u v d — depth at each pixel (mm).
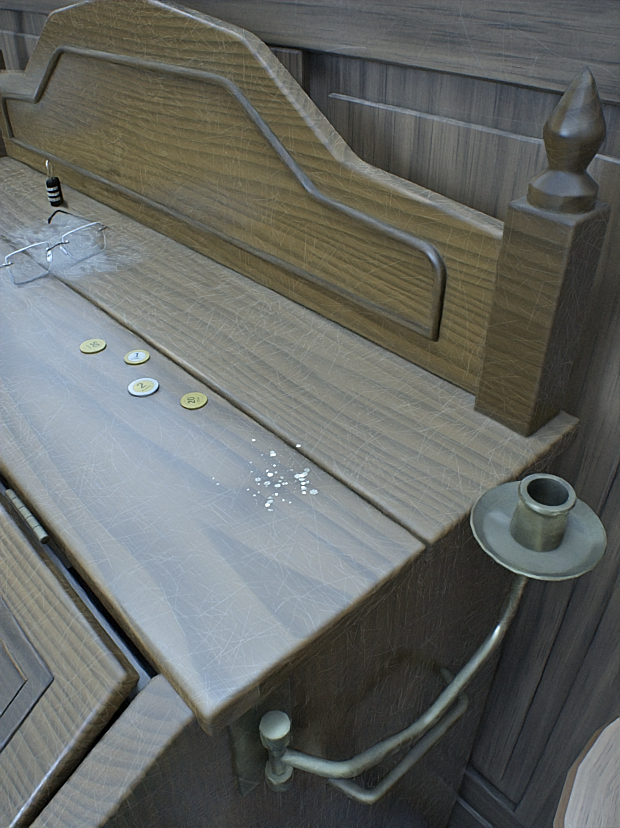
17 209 907
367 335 607
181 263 752
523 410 487
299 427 510
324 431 505
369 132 606
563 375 491
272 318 647
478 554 522
